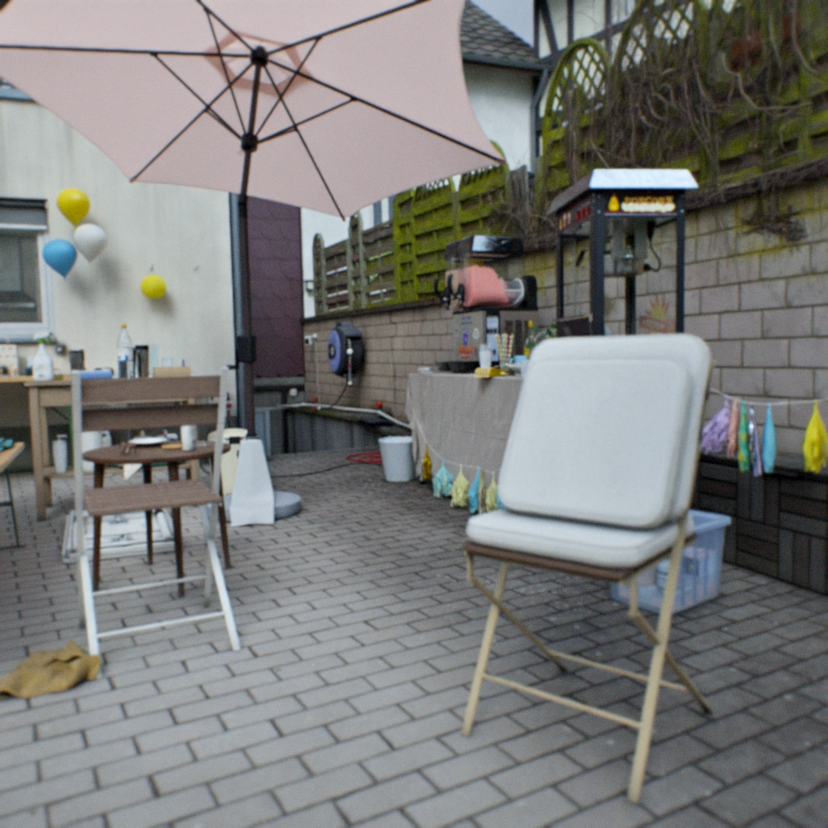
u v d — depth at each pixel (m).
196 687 1.962
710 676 1.963
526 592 2.678
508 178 5.341
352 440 7.949
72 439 5.438
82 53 3.935
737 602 2.526
